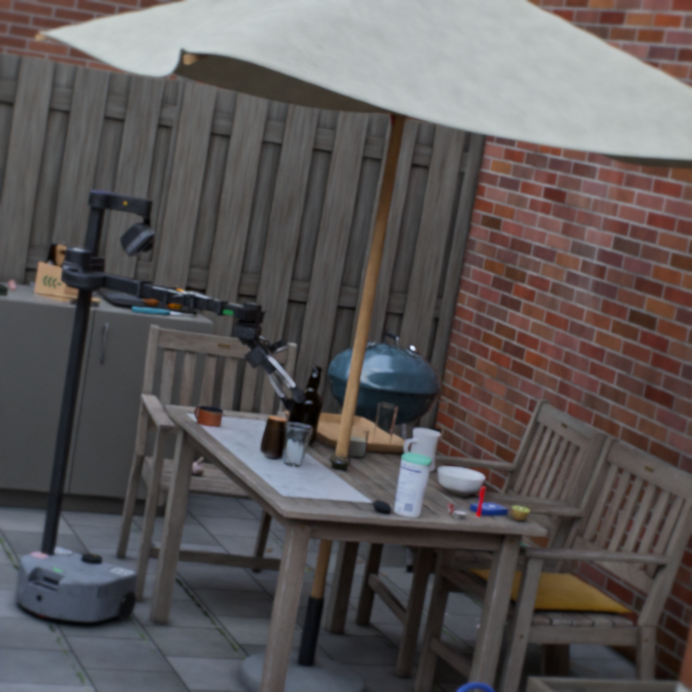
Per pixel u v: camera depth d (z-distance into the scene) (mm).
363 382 7083
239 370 7922
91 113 7429
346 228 7931
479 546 5083
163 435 6122
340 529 4919
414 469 4913
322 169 7870
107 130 7499
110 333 7158
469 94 4717
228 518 7613
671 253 6521
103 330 7145
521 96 4815
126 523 6664
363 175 7943
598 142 4759
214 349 6658
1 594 6029
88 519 7200
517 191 7738
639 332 6676
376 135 7927
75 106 7399
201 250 7750
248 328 5601
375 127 7917
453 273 8174
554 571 5886
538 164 7579
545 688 5146
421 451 5586
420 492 4933
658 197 6645
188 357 6637
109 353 7173
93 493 7267
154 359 6590
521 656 5238
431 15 4916
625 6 7014
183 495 5946
